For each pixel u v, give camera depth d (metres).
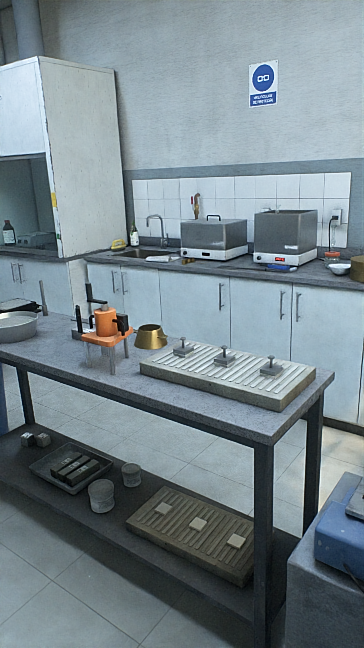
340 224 2.874
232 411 1.270
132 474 2.007
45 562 1.890
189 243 3.146
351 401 2.555
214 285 2.886
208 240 3.049
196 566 1.612
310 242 2.836
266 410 1.267
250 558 1.584
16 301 2.310
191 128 3.342
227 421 1.221
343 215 2.868
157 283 3.161
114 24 3.488
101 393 1.538
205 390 1.387
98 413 3.046
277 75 2.881
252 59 2.948
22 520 2.127
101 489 1.889
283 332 2.689
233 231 3.041
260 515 1.265
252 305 2.763
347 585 1.139
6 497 2.286
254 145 3.096
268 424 1.198
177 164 3.496
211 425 1.255
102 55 3.631
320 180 2.893
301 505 2.137
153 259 3.153
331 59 2.679
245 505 2.154
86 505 1.936
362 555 1.101
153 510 1.830
